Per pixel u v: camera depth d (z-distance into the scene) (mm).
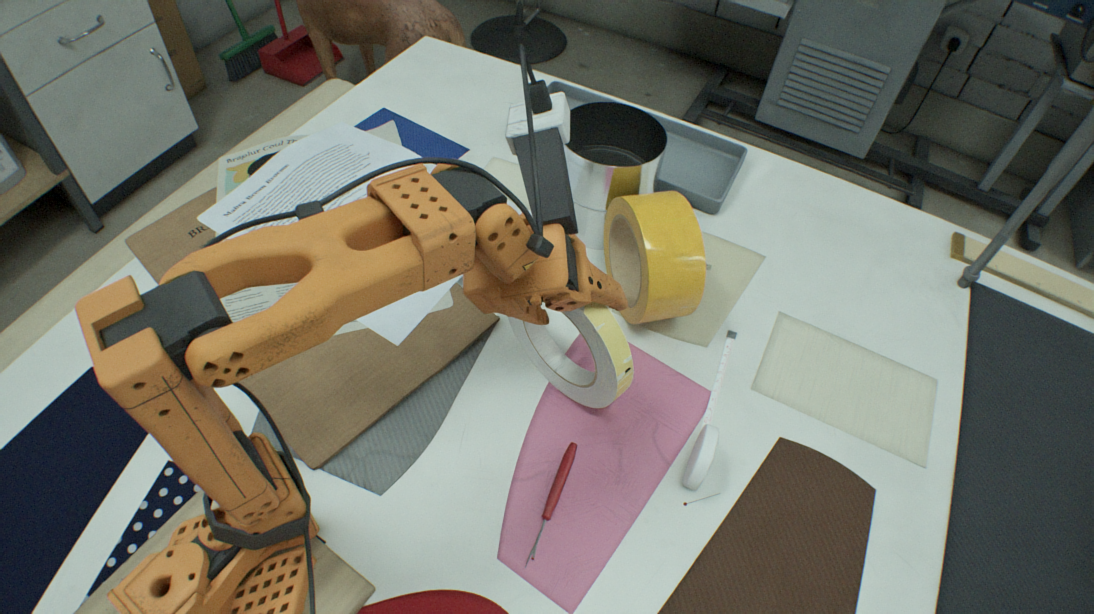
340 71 2398
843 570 426
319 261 252
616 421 493
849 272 612
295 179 630
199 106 2219
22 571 386
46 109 1495
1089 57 1501
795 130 2137
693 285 487
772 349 546
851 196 688
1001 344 563
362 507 438
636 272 566
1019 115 2139
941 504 461
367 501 441
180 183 1948
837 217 664
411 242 266
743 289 589
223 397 485
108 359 204
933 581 423
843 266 617
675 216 483
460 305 542
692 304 503
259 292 543
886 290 600
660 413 500
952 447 493
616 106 587
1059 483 474
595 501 451
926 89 2230
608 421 493
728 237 632
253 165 649
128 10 1586
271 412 473
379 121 721
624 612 404
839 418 505
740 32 2441
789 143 2019
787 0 1808
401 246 264
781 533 441
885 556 434
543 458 470
